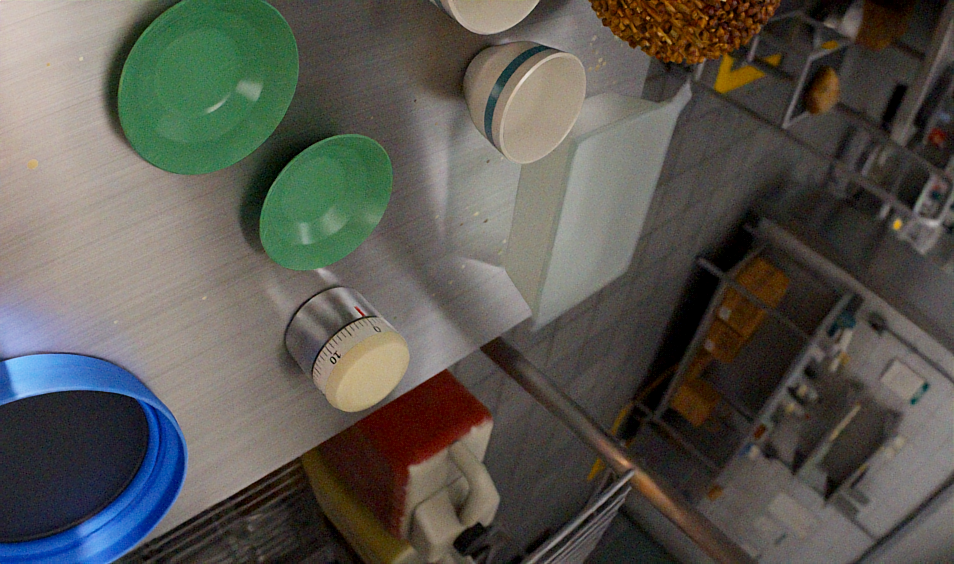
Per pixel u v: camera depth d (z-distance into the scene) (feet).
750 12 1.028
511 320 2.042
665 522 19.853
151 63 0.793
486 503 2.357
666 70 7.294
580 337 10.366
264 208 1.025
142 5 0.755
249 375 1.344
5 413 0.922
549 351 9.795
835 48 6.243
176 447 1.198
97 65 0.759
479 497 2.111
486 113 1.173
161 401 1.082
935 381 10.940
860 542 13.756
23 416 0.952
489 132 1.193
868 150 16.208
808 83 6.126
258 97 0.933
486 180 1.521
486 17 1.014
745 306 12.129
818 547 14.966
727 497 17.142
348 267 1.367
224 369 1.279
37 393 0.842
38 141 0.755
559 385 11.053
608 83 1.632
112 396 1.088
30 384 0.844
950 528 11.453
